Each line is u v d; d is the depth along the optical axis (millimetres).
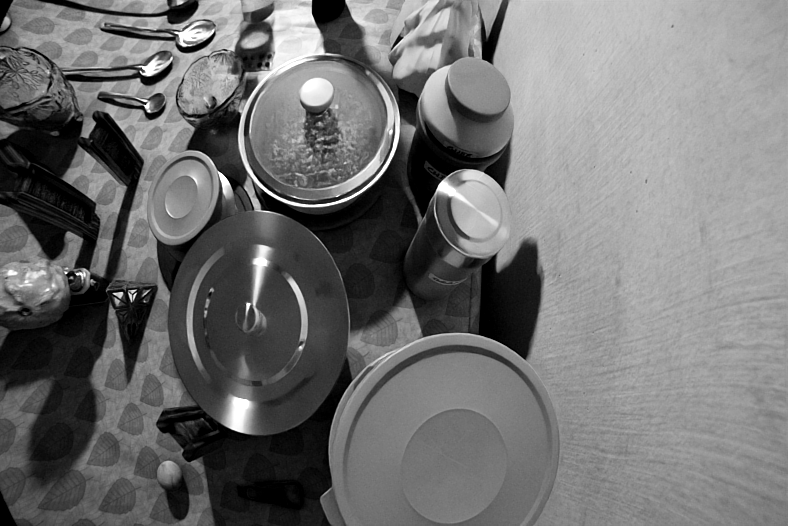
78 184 424
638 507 195
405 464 214
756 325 141
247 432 285
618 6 278
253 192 477
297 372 315
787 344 129
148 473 350
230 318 312
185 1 547
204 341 305
